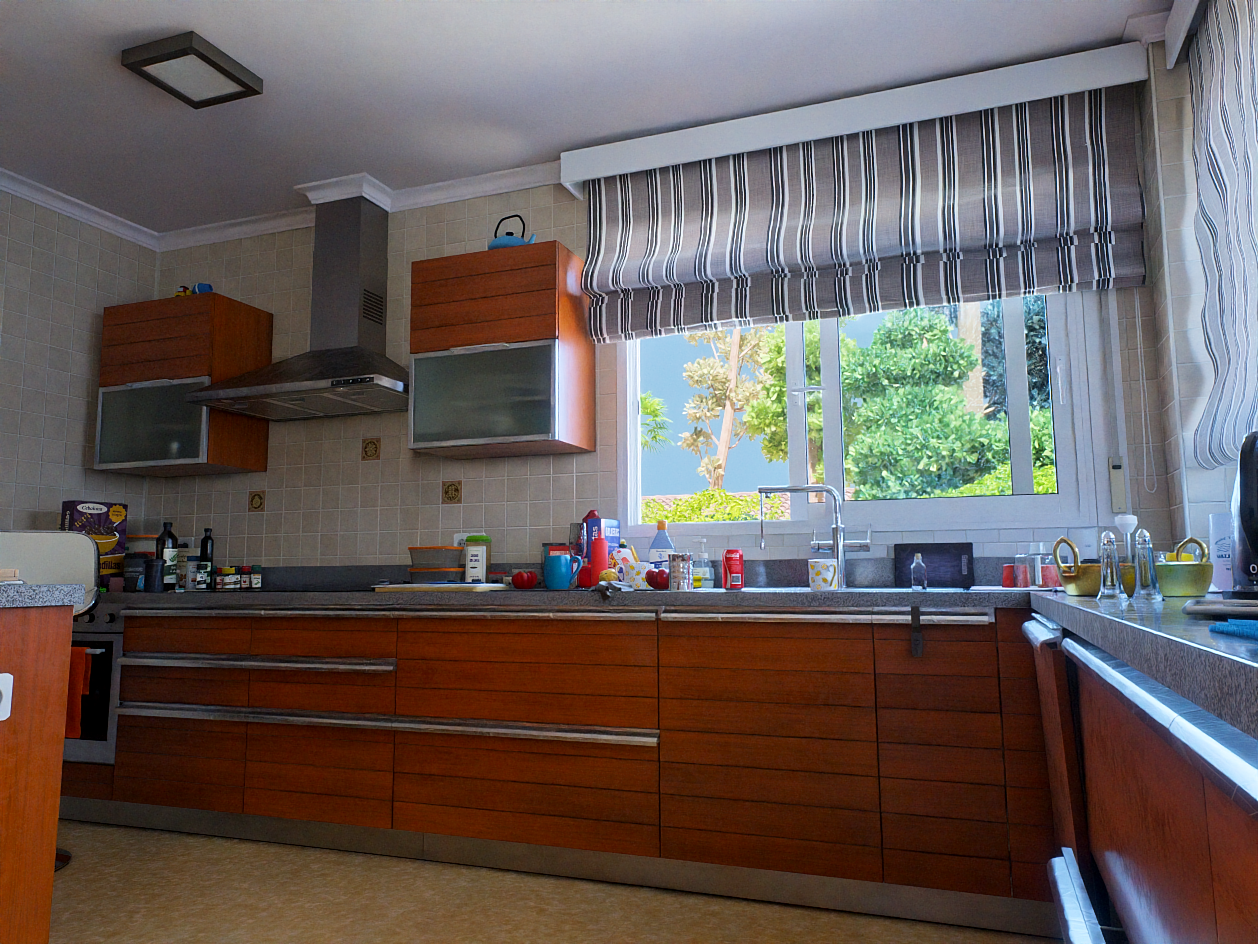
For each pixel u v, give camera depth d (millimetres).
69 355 3921
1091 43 2829
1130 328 2840
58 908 2537
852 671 2455
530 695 2787
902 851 2362
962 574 2896
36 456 3761
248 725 3155
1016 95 2866
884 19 2692
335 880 2731
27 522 3713
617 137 3393
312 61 2889
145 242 4294
